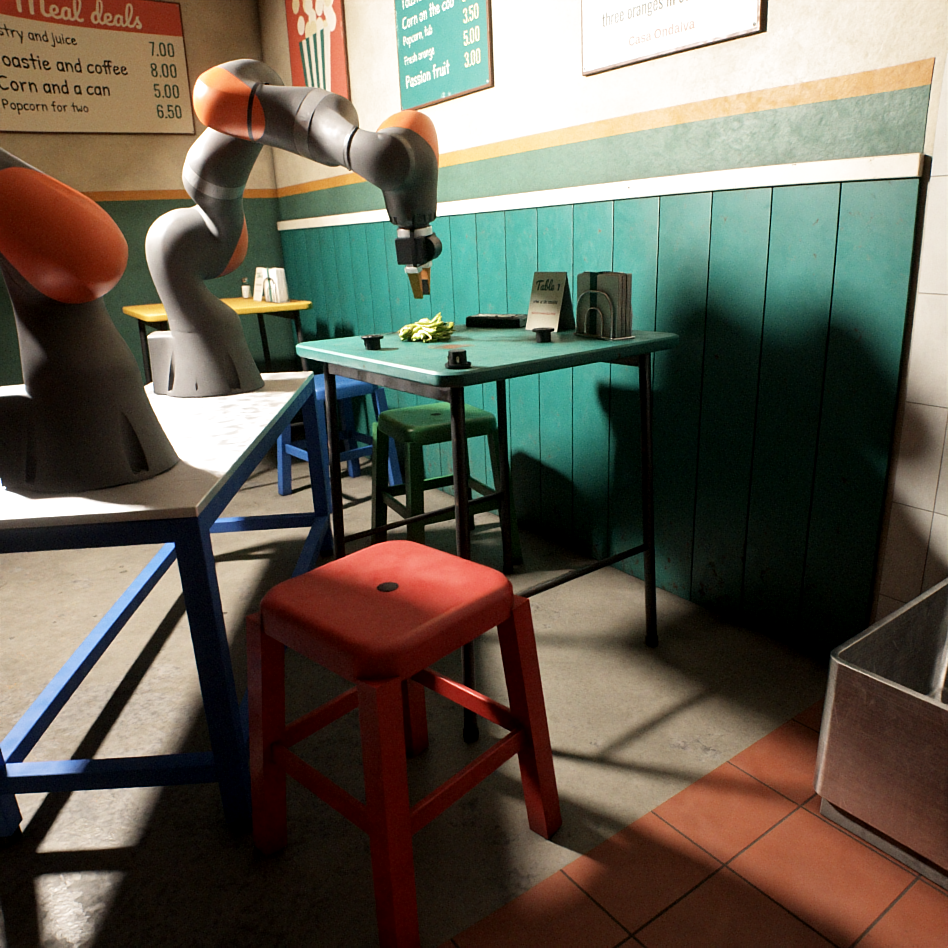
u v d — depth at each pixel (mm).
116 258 1090
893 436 1425
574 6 1830
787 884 1083
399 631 935
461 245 2418
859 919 1017
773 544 1689
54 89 2938
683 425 1825
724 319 1666
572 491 2228
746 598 1784
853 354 1443
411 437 1987
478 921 1051
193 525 1060
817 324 1491
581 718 1486
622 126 1795
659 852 1157
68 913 1081
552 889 1099
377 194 2803
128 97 3097
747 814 1223
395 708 911
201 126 3303
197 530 1063
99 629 1634
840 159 1372
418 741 1393
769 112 1482
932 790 1018
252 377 1902
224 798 1208
